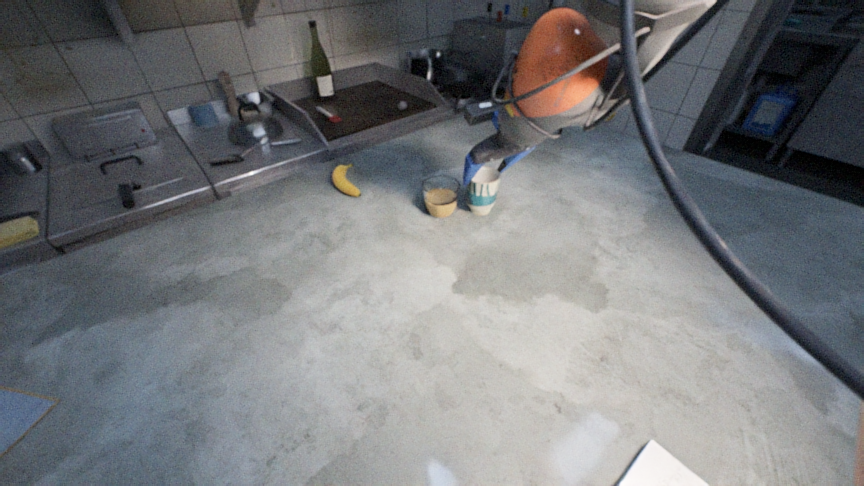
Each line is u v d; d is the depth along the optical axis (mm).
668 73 1574
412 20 1912
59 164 1205
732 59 1390
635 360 567
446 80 1761
